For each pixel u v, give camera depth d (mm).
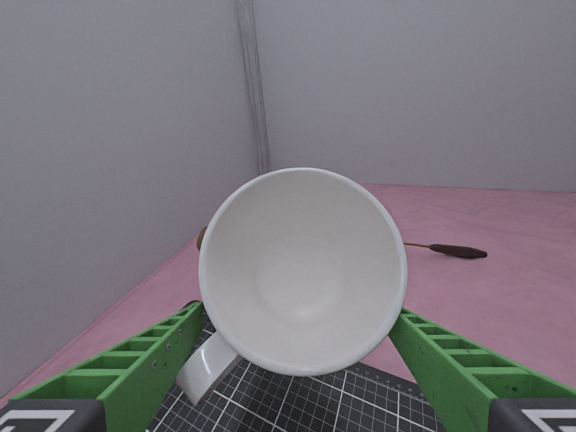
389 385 228
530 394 64
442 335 84
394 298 101
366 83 585
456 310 298
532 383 64
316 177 131
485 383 64
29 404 56
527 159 551
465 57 504
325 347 110
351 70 583
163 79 396
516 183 581
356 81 590
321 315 163
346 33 551
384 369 243
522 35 462
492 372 65
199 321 117
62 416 52
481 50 491
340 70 590
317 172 128
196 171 492
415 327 90
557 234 418
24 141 245
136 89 353
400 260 106
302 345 118
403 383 228
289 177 132
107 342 296
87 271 313
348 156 685
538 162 547
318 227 171
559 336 259
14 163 239
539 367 233
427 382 81
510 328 271
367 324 108
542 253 378
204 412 220
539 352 246
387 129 618
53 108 264
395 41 529
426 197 589
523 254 379
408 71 547
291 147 730
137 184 369
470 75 515
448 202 557
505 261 368
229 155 601
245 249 154
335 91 616
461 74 519
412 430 197
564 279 328
